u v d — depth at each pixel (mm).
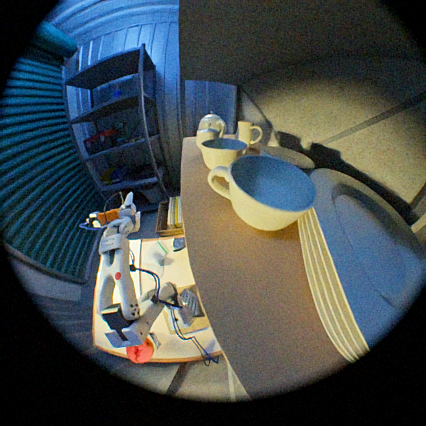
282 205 95
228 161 138
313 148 216
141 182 710
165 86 678
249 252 65
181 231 651
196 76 347
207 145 186
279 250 62
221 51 166
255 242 74
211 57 198
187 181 160
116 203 887
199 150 312
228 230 87
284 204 94
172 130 968
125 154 811
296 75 177
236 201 67
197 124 1055
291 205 83
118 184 626
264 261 55
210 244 73
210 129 265
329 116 143
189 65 236
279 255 57
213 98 957
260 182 125
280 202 100
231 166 85
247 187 122
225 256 62
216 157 135
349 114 86
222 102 801
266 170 119
